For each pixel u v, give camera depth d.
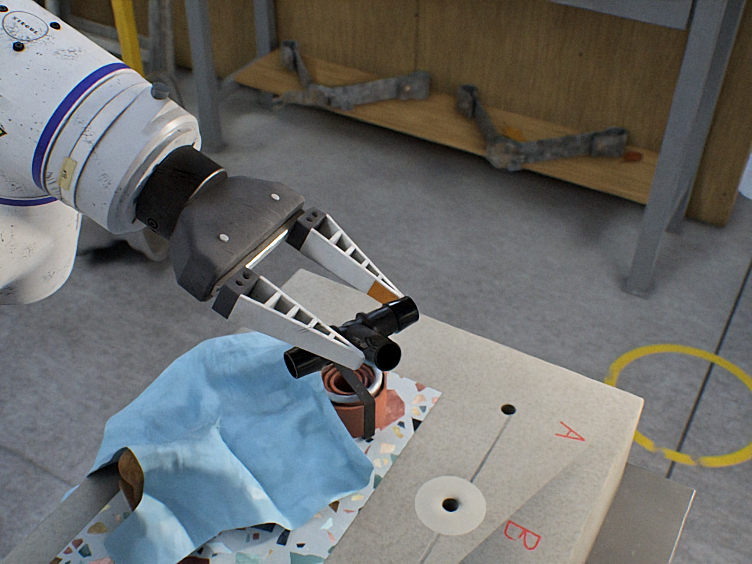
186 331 2.130
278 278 2.288
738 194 2.618
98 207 0.566
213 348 0.975
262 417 0.918
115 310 2.184
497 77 2.565
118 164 0.551
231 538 0.819
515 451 0.904
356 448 0.837
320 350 0.552
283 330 0.545
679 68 2.290
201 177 0.571
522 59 2.495
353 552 0.811
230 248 0.551
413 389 0.966
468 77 2.613
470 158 2.748
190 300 2.217
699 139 2.292
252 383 0.939
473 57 2.568
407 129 2.495
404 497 0.858
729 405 1.976
